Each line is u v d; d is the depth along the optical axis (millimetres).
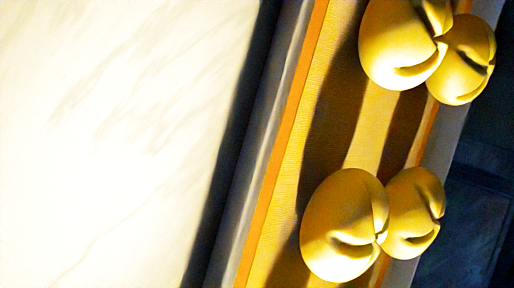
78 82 218
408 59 338
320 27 329
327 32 336
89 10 213
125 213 259
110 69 228
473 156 1895
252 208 298
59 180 225
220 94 287
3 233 212
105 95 230
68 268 242
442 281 1929
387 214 369
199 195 298
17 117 203
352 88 382
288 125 334
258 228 342
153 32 240
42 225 225
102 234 252
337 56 354
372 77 354
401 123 468
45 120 212
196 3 255
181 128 272
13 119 202
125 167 251
